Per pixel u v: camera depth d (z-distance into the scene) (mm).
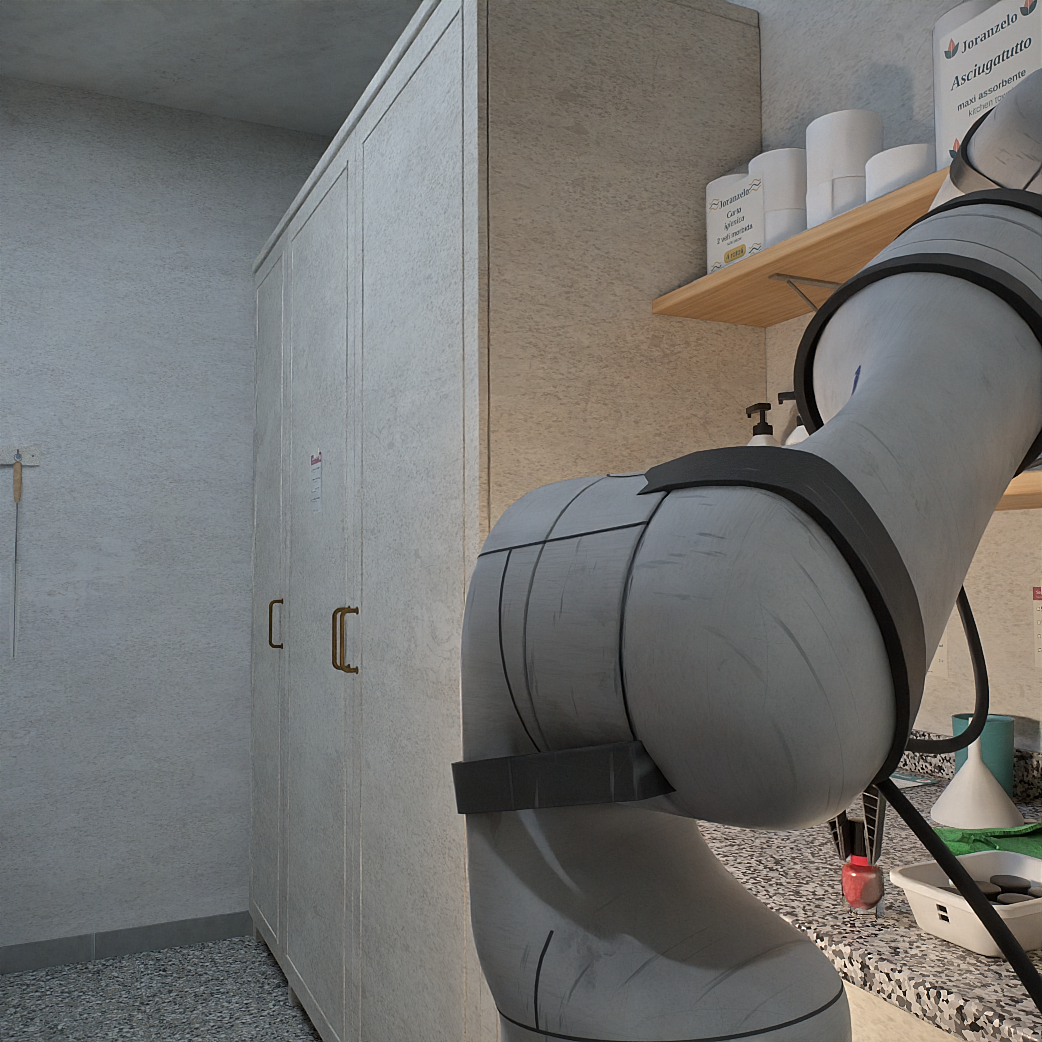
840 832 844
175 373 3247
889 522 241
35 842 3003
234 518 3304
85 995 2792
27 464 3033
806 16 1711
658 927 252
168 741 3180
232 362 3328
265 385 3106
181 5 2696
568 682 235
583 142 1647
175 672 3200
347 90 3178
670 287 1707
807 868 982
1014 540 1322
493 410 1551
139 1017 2653
